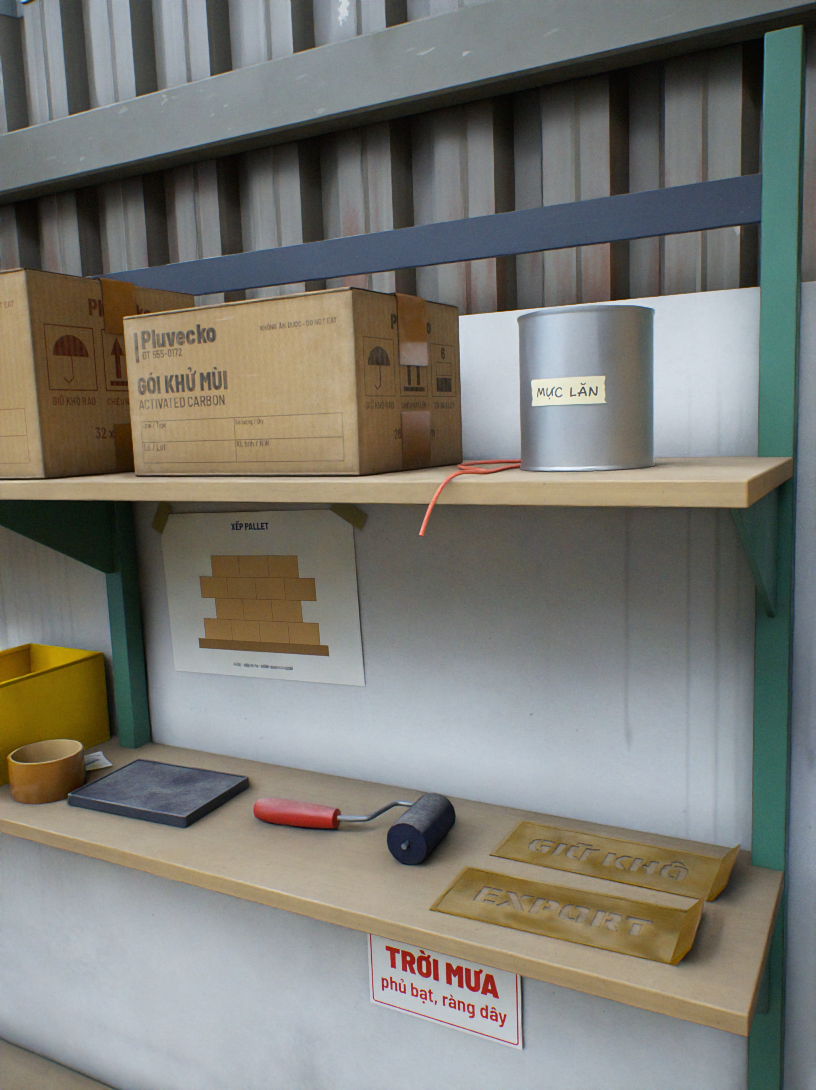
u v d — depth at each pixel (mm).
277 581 1108
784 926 843
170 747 1218
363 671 1065
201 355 797
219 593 1154
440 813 900
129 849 925
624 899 792
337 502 694
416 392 796
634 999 676
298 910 822
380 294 742
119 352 954
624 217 825
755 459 763
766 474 626
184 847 925
